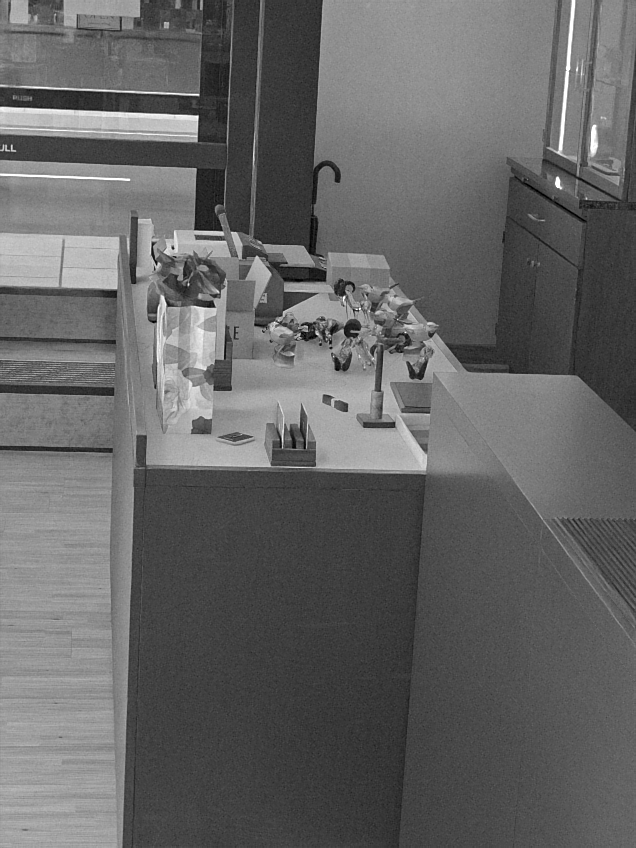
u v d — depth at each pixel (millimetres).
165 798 3244
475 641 2703
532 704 2359
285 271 4736
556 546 2258
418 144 7721
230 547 3140
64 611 4944
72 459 6311
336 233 7778
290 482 3120
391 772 3280
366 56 7605
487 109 7716
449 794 2862
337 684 3226
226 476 3105
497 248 7873
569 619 2192
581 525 2295
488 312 7940
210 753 3232
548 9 7639
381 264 4571
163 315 3286
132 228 4567
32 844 3707
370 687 3234
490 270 7894
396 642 3218
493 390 2971
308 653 3205
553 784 2247
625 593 2072
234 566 3149
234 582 3157
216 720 3218
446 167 7759
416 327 3924
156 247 3639
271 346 4016
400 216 7790
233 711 3217
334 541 3158
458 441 2859
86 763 4072
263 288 3861
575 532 2267
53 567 5269
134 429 3160
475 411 2835
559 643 2235
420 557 3152
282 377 3749
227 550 3141
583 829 2111
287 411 3492
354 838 3305
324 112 7644
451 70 7658
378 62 7616
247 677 3204
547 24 7654
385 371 3849
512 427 2755
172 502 3108
